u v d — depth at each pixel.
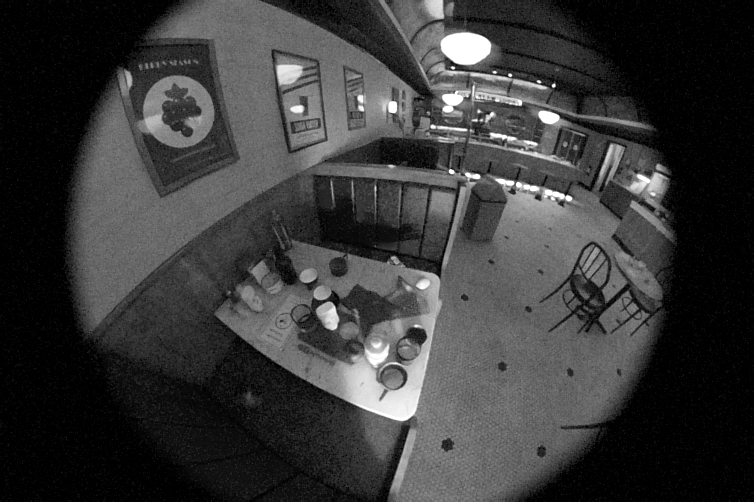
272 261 0.983
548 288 1.510
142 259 0.404
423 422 0.826
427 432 0.770
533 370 0.934
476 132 5.259
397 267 0.961
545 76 2.566
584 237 2.148
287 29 0.667
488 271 1.817
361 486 0.358
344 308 0.775
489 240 2.214
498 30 1.476
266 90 0.753
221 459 0.245
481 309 1.462
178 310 0.542
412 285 0.860
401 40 1.403
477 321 1.374
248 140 0.770
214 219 0.702
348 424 0.575
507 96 4.155
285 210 1.144
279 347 0.618
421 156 2.469
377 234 1.428
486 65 3.100
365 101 1.871
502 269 1.818
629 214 1.611
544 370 0.904
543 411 0.675
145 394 0.239
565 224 2.496
